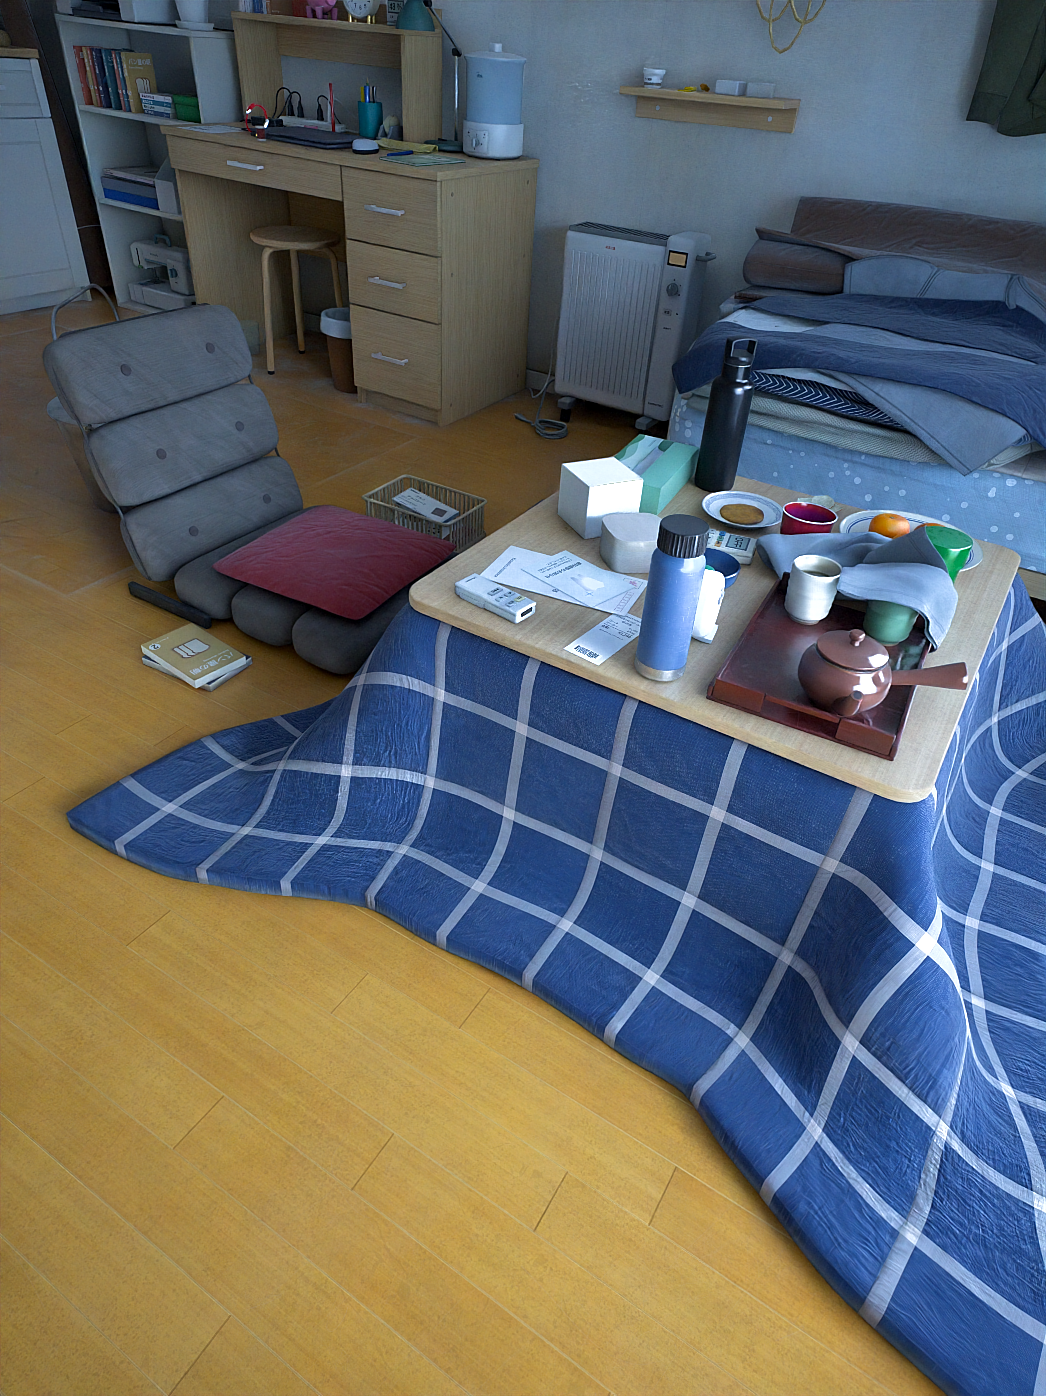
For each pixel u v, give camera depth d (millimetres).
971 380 1632
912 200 2430
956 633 1300
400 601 1850
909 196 2430
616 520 1413
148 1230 967
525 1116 1085
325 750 1383
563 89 2769
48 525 2227
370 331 2885
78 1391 859
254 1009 1181
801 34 2392
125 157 3640
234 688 1737
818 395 1750
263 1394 862
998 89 2166
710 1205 1017
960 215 2255
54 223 3627
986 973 1256
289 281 3569
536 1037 1170
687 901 1223
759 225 2654
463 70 2905
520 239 2945
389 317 2820
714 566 1389
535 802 1312
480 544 1441
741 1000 1181
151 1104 1074
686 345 2779
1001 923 1320
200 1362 879
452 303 2756
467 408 3024
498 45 2663
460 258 2714
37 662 1769
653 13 2549
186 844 1363
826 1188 1009
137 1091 1086
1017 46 2115
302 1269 944
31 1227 965
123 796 1438
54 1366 873
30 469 2481
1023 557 1749
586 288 2802
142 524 1899
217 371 2020
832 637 1101
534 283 3117
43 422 2756
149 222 3816
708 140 2622
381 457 2703
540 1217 996
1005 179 2309
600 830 1272
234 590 1881
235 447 2066
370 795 1377
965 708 1214
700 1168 1049
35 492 2369
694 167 2674
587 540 1475
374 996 1206
